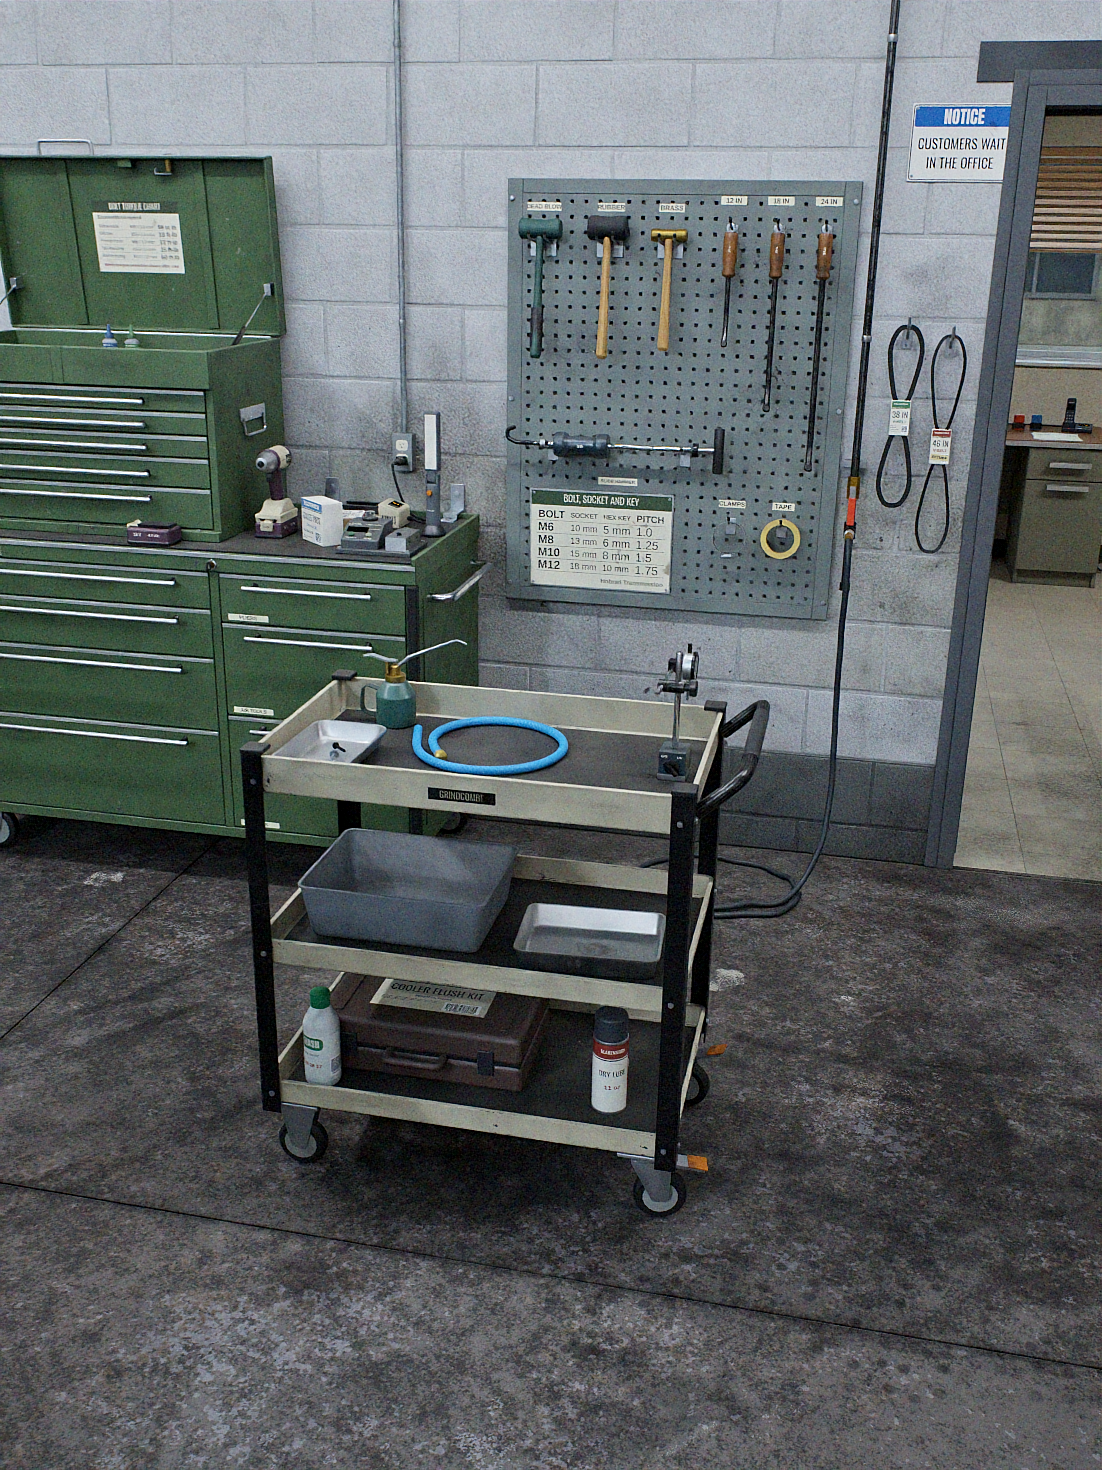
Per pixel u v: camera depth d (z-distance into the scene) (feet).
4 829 13.736
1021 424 24.912
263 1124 9.679
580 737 9.217
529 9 12.026
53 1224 8.693
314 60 12.557
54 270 13.536
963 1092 10.151
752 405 12.605
